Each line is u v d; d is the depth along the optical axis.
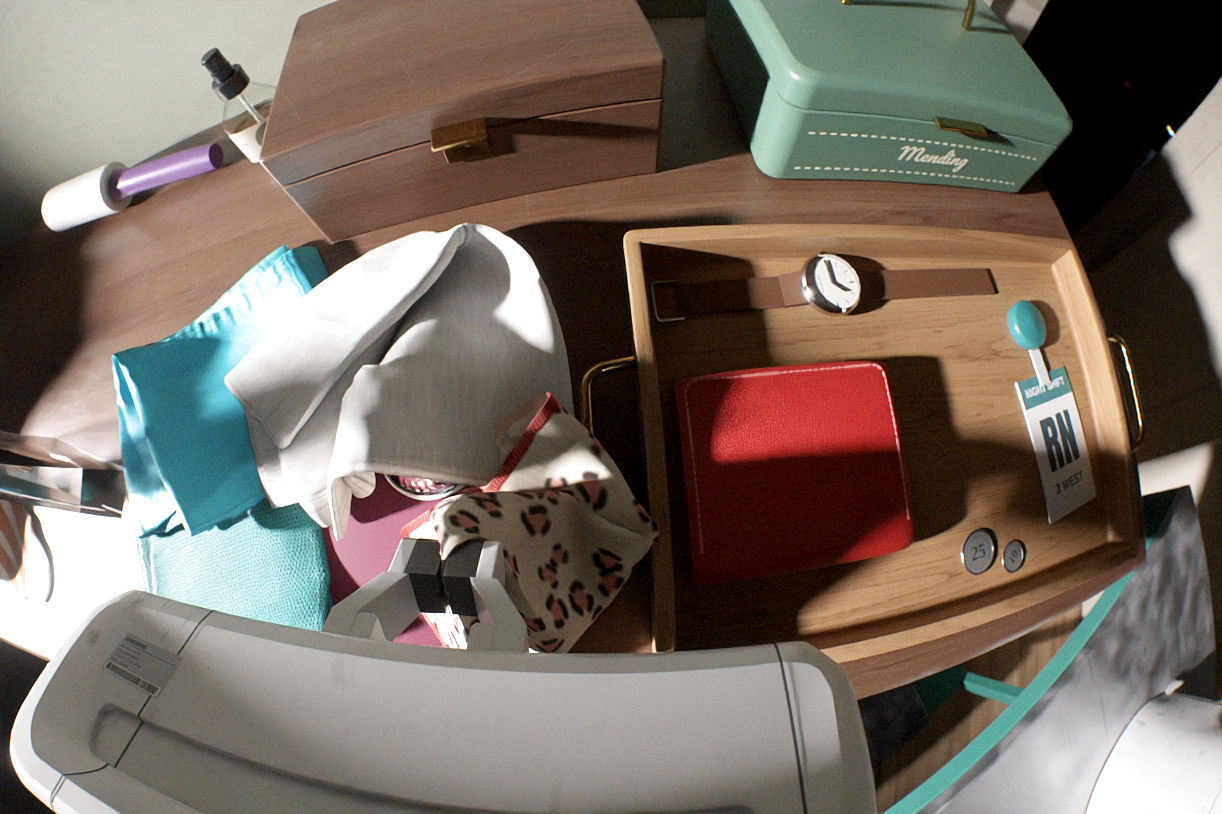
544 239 0.283
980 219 0.253
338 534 0.211
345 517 0.217
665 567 0.201
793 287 0.247
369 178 0.255
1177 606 0.166
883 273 0.244
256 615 0.230
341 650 0.103
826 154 0.246
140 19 0.257
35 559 0.272
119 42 0.268
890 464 0.204
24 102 0.268
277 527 0.248
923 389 0.227
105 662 0.088
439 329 0.230
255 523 0.250
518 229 0.288
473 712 0.090
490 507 0.179
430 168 0.257
